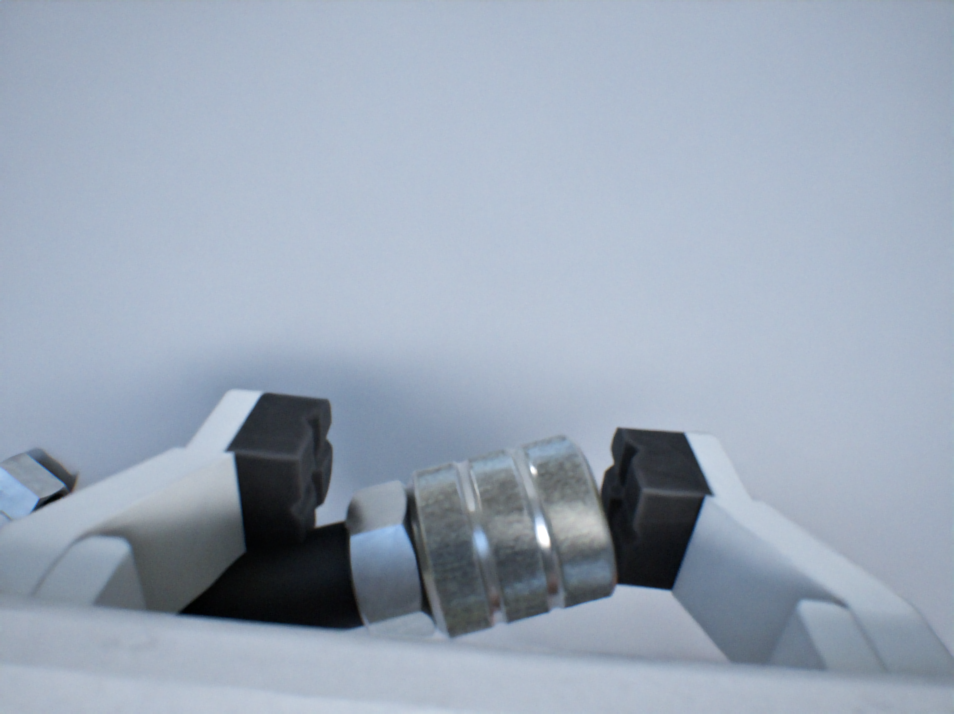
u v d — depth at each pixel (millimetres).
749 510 76
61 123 297
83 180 295
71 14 305
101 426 280
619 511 92
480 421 297
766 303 319
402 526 80
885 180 335
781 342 317
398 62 318
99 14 307
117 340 286
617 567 86
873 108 341
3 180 291
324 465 93
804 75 340
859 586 64
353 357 295
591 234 315
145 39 307
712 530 77
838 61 343
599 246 314
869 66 344
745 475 305
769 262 322
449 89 318
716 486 80
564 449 85
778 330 317
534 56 325
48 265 288
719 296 317
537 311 307
